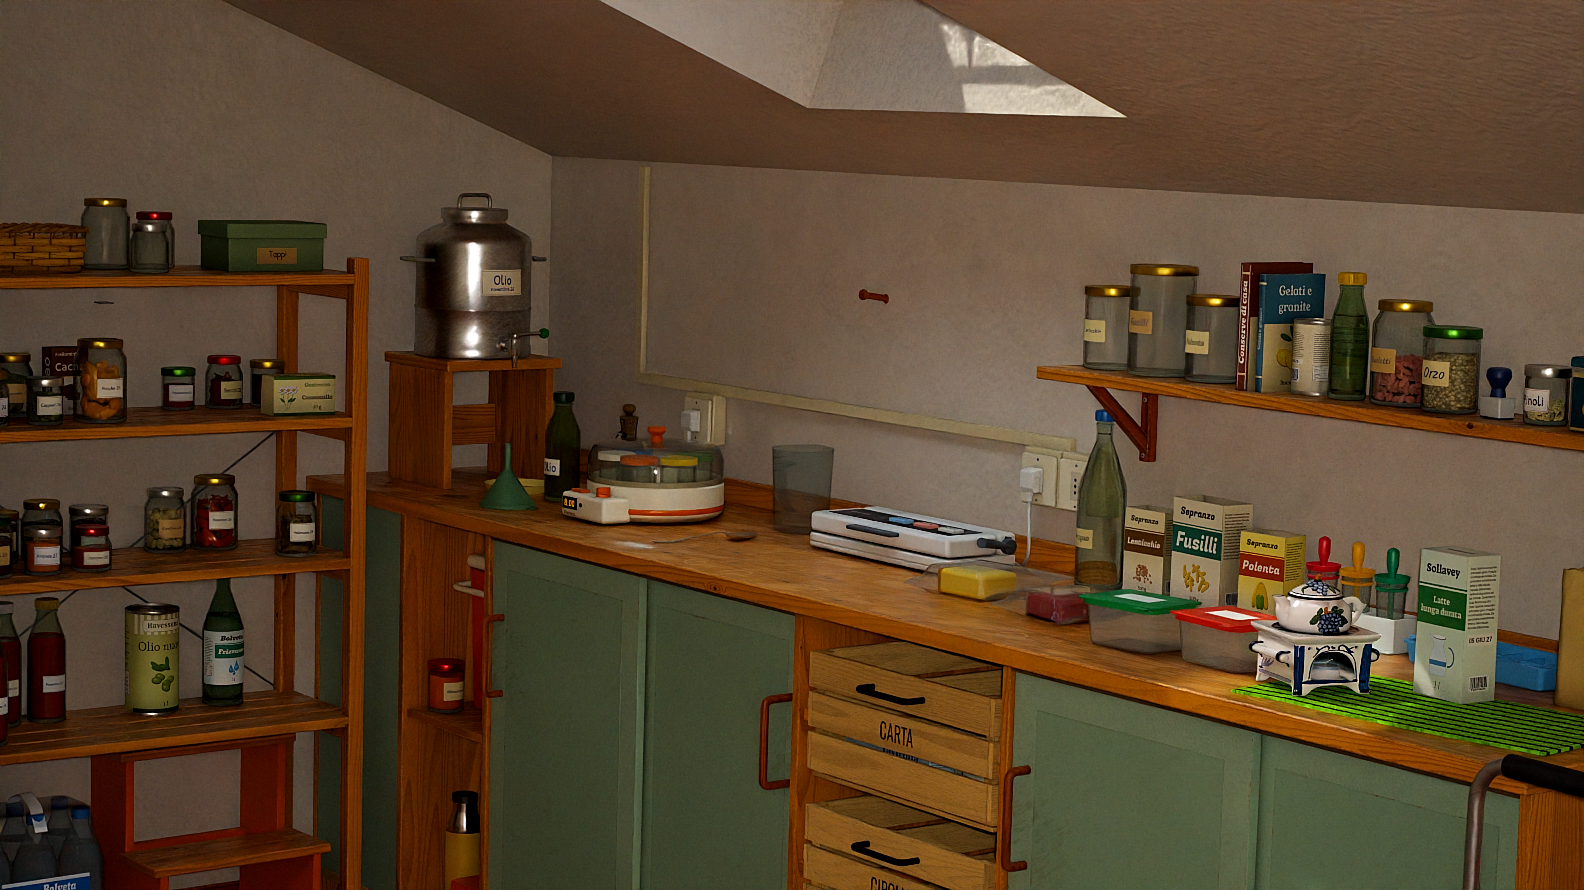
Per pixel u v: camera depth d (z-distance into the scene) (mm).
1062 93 4535
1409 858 3756
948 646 4374
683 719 5025
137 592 5762
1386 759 3706
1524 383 4219
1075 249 4952
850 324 5442
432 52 5573
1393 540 4426
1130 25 3939
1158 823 4082
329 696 5966
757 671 4850
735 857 4923
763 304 5652
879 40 4930
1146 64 4096
